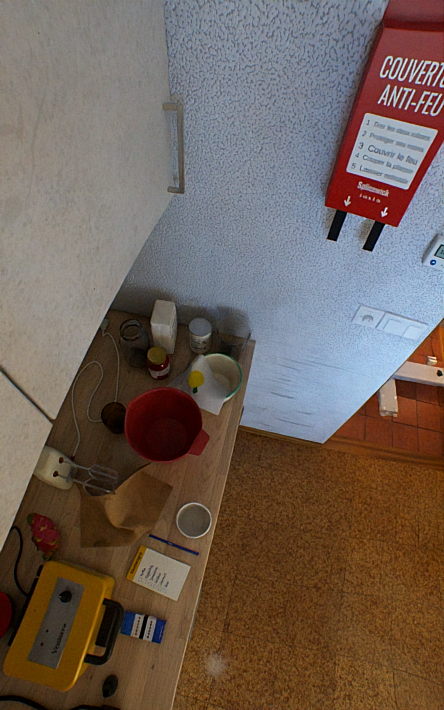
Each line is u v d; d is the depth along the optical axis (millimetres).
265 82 506
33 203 304
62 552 805
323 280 888
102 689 647
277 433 1898
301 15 427
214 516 891
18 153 263
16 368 347
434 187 581
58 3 269
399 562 1606
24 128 262
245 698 1279
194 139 630
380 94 445
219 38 467
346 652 1383
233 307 1076
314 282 903
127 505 863
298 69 479
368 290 872
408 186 554
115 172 453
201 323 1085
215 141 625
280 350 1214
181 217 818
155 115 520
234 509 1737
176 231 862
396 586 1542
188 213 803
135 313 1226
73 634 631
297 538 1670
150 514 878
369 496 1798
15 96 245
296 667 1346
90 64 321
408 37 392
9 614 708
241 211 766
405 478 1858
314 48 451
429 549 1642
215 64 498
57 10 269
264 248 846
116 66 367
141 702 652
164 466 953
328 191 631
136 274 1042
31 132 271
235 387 1067
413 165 519
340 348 1119
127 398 1052
